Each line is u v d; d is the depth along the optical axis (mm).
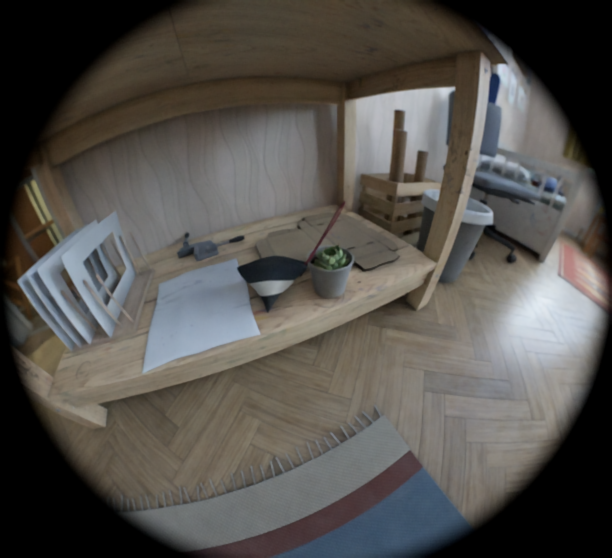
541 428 211
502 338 455
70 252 200
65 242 253
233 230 692
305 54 297
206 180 604
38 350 401
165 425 330
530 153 1372
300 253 511
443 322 546
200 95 386
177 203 598
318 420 366
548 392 270
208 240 629
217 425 350
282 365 481
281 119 583
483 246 926
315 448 316
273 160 667
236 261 516
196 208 643
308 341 538
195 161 548
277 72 400
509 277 688
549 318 461
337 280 355
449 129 788
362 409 377
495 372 377
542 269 716
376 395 400
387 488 231
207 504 204
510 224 933
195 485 234
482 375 382
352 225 641
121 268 543
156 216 583
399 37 191
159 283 458
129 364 264
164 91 331
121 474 204
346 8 133
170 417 348
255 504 218
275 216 774
